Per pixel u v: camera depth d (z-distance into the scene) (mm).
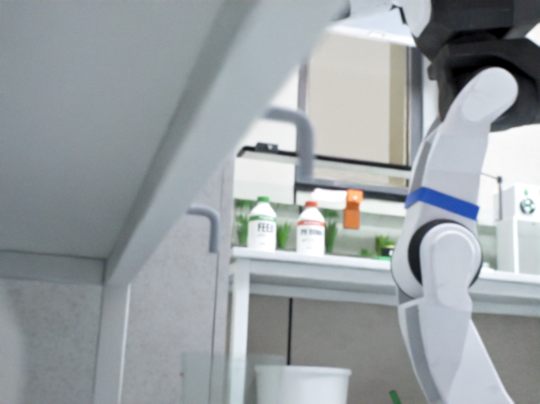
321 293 2545
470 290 2196
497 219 2704
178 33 366
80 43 382
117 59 399
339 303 2621
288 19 273
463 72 1655
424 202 1459
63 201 718
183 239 1160
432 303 1372
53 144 547
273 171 2665
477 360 1400
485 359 1402
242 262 2035
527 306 2737
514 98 1496
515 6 1530
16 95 456
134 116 482
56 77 426
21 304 1078
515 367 2741
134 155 564
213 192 1188
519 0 1543
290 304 2577
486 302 2699
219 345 1140
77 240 912
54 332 1081
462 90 1498
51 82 434
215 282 1158
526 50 1549
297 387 2101
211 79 342
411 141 3082
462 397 1381
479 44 1539
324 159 2484
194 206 880
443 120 1593
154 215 597
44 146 553
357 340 2608
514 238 2512
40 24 364
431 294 1376
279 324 2549
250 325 2523
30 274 1001
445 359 1393
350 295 2571
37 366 1066
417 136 3094
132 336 1108
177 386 1109
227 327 2501
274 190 2650
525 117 1551
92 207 737
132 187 656
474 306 2682
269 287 2503
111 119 490
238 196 2611
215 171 468
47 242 935
